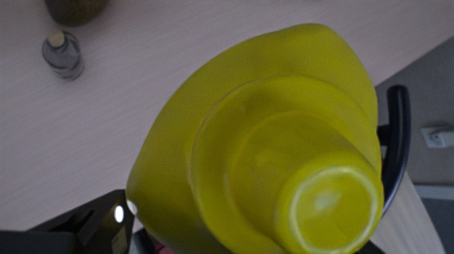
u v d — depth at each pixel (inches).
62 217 4.21
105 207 4.49
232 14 18.45
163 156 3.45
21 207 14.49
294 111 2.62
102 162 15.79
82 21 14.47
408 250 21.98
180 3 17.65
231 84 3.16
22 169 14.67
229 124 2.63
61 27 15.76
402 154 17.74
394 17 22.07
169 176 3.43
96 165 15.69
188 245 3.87
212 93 3.20
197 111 3.20
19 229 14.36
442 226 58.68
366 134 2.75
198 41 17.73
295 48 3.51
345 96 2.70
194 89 3.35
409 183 22.45
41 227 3.93
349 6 20.93
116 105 16.22
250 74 3.19
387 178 17.51
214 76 3.31
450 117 36.53
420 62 36.84
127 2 16.83
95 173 15.65
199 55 17.68
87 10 14.10
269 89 2.63
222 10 18.30
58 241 3.25
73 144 15.47
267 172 2.10
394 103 18.36
